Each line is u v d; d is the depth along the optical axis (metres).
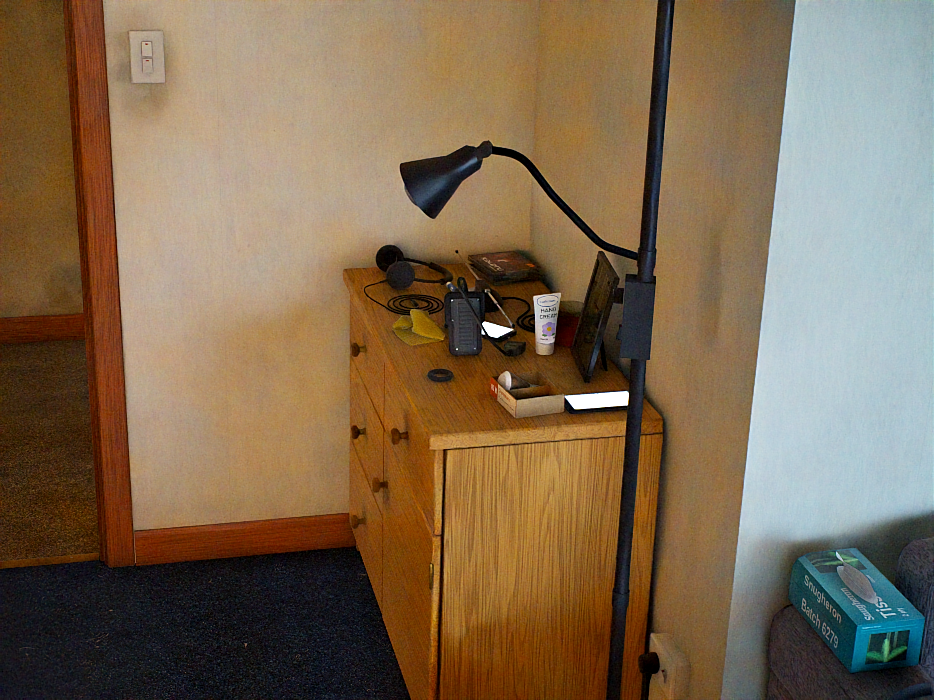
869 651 2.263
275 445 3.644
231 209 3.406
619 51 2.905
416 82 3.402
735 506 2.479
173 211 3.376
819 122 2.238
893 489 2.516
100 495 3.583
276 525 3.706
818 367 2.393
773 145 2.259
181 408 3.551
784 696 2.460
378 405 3.204
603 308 2.834
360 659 3.299
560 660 2.866
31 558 3.673
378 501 3.276
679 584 2.753
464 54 3.406
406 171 2.255
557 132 3.333
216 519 3.677
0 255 4.920
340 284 3.534
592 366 2.861
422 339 3.068
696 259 2.583
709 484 2.584
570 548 2.780
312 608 3.493
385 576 3.243
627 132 2.887
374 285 3.385
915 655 2.287
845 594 2.324
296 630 3.402
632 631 2.882
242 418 3.597
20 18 4.669
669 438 2.760
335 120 3.389
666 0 2.130
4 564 3.634
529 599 2.799
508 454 2.677
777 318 2.342
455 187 2.266
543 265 3.502
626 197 2.914
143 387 3.510
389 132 3.429
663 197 2.719
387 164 3.456
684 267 2.639
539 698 2.886
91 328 3.428
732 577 2.509
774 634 2.456
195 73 3.278
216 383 3.549
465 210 3.542
